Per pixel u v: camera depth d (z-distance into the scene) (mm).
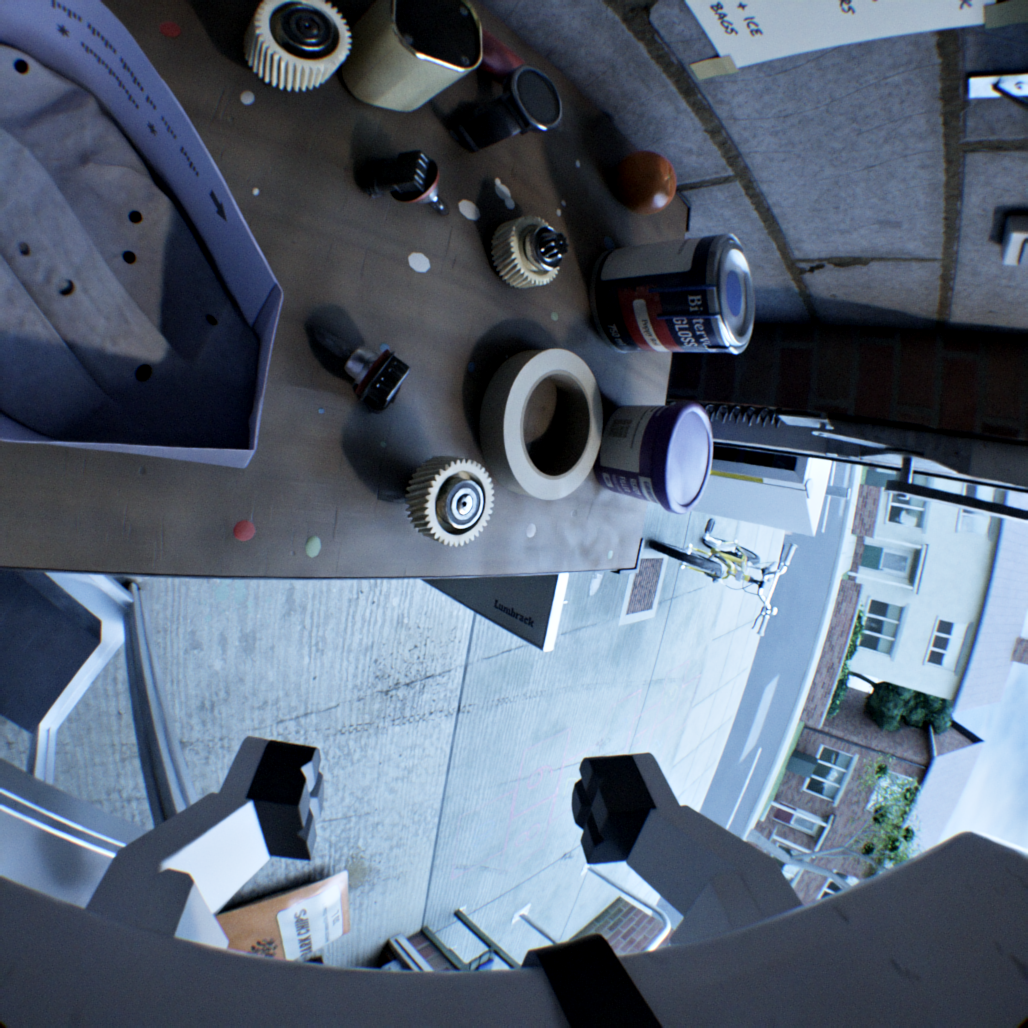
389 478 290
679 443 384
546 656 1963
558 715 2122
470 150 269
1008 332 479
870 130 282
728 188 448
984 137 222
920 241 398
